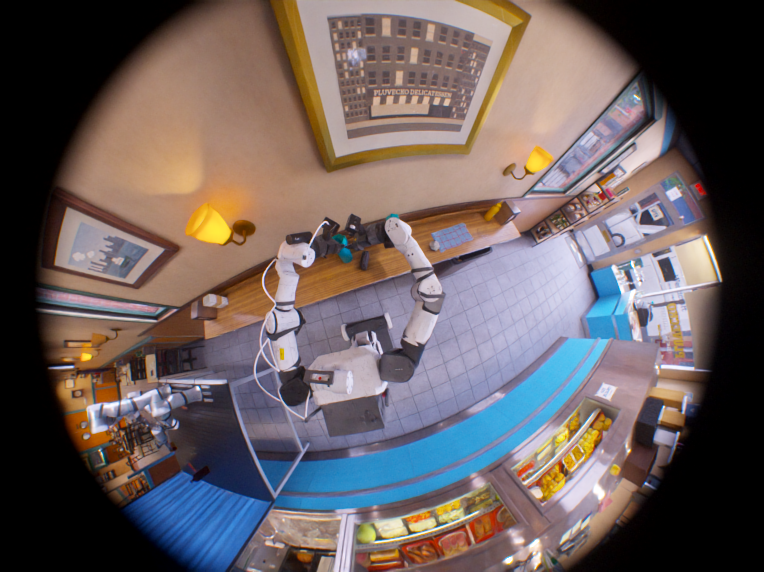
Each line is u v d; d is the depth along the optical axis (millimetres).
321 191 495
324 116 241
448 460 859
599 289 1641
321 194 508
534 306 1773
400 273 842
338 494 687
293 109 205
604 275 1488
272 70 109
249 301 807
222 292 779
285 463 1095
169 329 864
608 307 1225
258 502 437
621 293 1137
